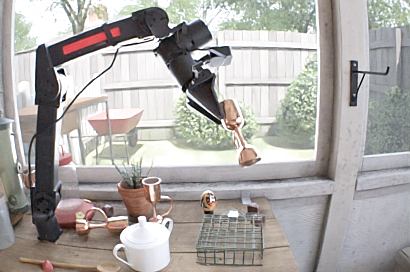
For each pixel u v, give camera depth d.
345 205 0.841
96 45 0.500
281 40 4.291
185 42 0.536
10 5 0.702
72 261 0.498
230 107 0.522
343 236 0.872
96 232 0.620
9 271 0.421
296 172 0.862
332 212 0.845
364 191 0.852
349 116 0.771
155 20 0.519
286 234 0.886
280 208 0.861
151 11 0.507
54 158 0.531
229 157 0.886
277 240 0.587
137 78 4.381
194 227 0.659
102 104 4.460
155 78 4.390
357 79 0.741
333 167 0.822
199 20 0.542
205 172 0.853
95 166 0.848
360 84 0.708
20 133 0.825
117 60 4.300
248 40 4.284
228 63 0.577
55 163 0.542
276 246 0.565
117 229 0.604
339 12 0.700
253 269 0.494
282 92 4.491
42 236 0.548
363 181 0.818
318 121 0.827
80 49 0.493
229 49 0.547
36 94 0.474
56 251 0.523
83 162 0.879
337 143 0.794
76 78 4.351
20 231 0.578
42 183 0.528
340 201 0.837
